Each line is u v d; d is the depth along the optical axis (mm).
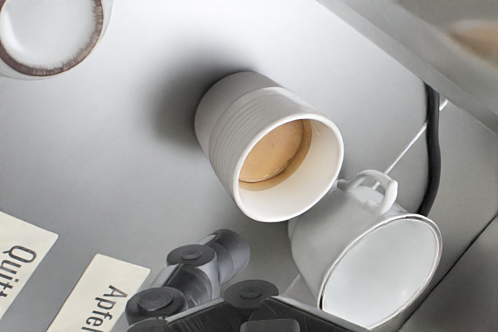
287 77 441
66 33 272
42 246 402
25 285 410
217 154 389
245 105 387
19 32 261
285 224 510
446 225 621
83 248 421
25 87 347
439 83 218
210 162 403
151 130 405
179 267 276
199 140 415
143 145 408
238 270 302
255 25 407
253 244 502
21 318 420
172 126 412
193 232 465
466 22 161
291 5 414
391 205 444
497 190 636
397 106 509
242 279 515
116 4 352
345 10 239
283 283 542
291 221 489
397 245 515
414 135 537
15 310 415
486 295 636
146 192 426
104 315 457
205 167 442
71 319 443
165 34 378
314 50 441
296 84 448
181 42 386
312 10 424
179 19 377
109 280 444
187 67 397
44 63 272
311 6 422
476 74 178
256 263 514
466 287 647
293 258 482
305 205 421
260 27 410
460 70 186
